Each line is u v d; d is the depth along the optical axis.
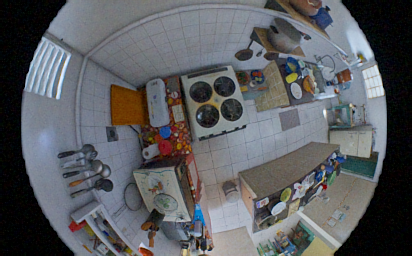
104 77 0.580
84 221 0.127
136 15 0.301
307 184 0.844
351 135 0.886
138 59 0.671
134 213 0.568
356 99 0.759
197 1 0.322
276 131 1.801
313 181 0.892
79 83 0.328
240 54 0.842
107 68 0.589
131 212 0.543
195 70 1.112
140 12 0.294
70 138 0.271
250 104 1.817
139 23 0.348
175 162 0.818
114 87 0.697
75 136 0.310
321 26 0.182
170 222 0.727
